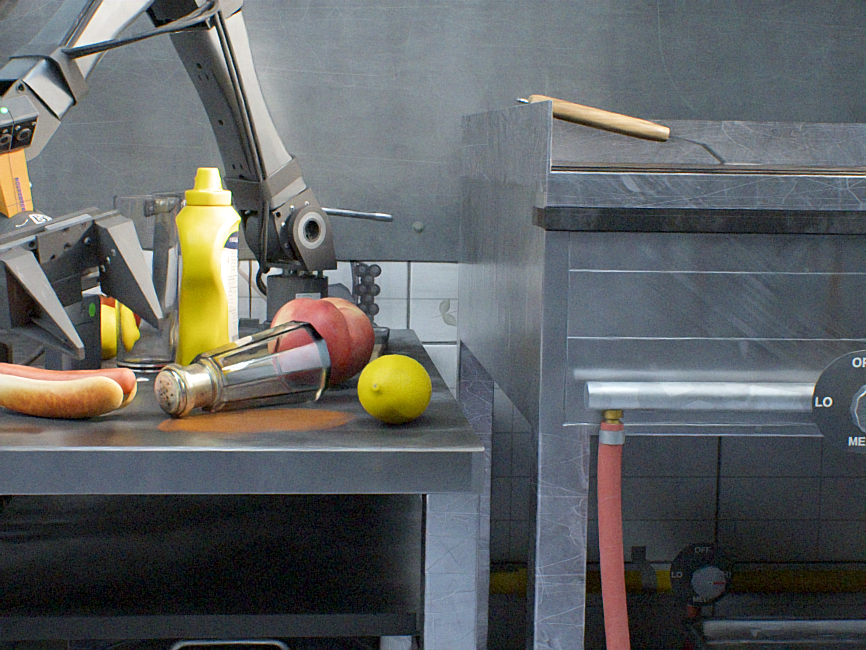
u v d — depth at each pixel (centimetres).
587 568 191.5
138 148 180.9
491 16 182.7
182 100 180.7
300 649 139.7
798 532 193.3
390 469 111.4
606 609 114.9
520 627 191.7
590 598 192.0
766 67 186.2
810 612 194.7
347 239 184.2
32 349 157.8
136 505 160.9
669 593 187.1
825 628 177.5
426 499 112.7
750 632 176.8
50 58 134.6
